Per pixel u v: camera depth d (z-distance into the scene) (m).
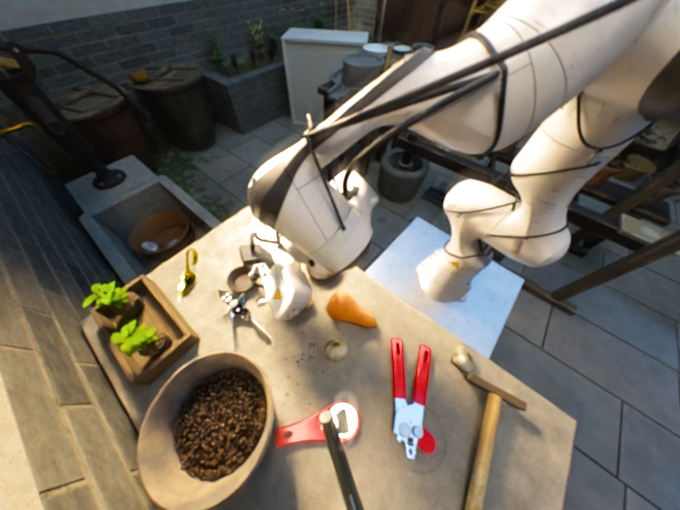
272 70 2.273
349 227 0.276
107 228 1.213
